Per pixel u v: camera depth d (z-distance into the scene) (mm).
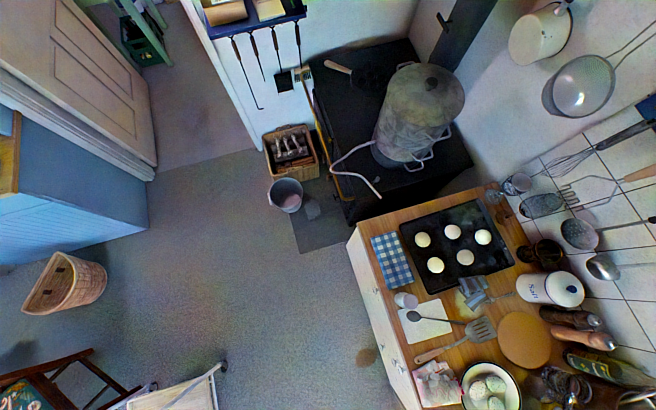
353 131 1185
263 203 1938
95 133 1524
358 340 1657
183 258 1833
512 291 939
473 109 1089
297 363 1627
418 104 794
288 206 1923
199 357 1649
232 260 1821
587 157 716
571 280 803
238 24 906
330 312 1709
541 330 891
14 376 1203
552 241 872
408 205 1630
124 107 1828
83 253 1858
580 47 667
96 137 1508
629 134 573
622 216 675
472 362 877
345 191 1306
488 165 1095
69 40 1488
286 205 1926
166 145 2100
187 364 1639
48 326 1722
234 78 1348
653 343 687
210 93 2239
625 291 717
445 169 1121
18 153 1120
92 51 1654
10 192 1048
